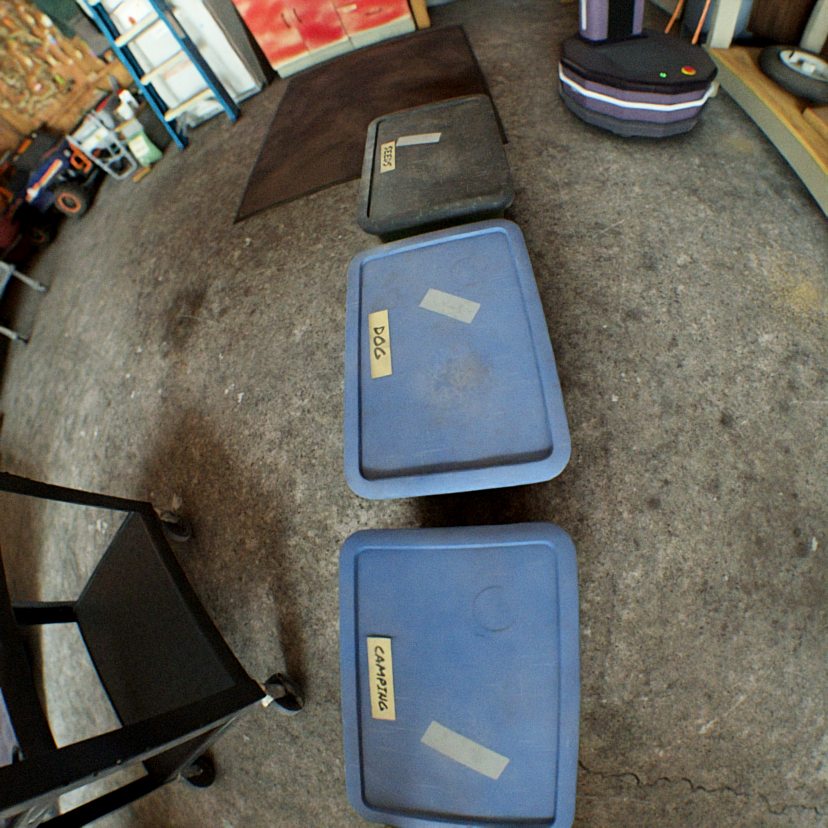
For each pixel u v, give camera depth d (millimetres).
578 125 1163
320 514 969
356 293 797
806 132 650
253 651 898
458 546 587
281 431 1082
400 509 916
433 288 755
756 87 745
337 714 789
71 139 1964
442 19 1836
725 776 494
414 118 989
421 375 702
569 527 796
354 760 506
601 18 860
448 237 780
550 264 1007
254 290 1315
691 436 770
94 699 991
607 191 1035
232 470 1092
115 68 1992
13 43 1412
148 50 1565
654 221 958
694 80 794
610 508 782
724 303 830
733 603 630
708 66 801
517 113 1266
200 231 1605
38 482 637
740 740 515
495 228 756
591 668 683
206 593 992
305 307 1206
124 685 762
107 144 2239
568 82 1032
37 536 1363
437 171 872
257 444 1093
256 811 732
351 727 528
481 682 512
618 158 1066
